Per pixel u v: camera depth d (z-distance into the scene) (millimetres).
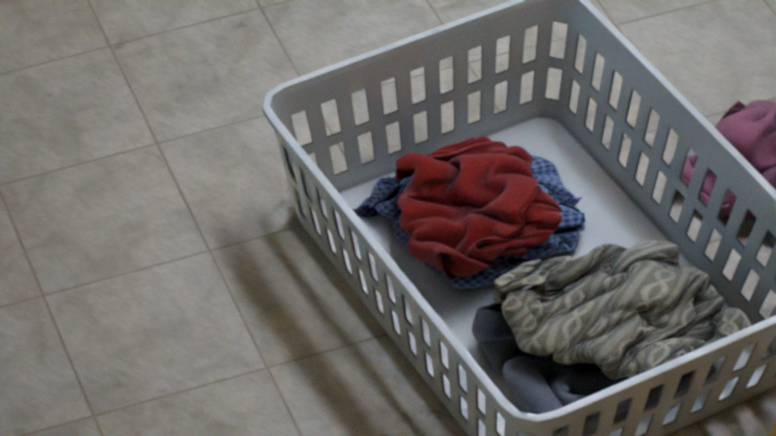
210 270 2262
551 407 2068
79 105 2420
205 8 2517
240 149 2372
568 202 2273
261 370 2177
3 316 2227
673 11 2500
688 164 2283
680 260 2254
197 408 2147
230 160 2362
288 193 2329
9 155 2373
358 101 2415
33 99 2428
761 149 2297
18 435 2129
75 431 2131
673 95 2079
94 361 2187
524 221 2155
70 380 2172
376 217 2301
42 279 2258
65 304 2236
